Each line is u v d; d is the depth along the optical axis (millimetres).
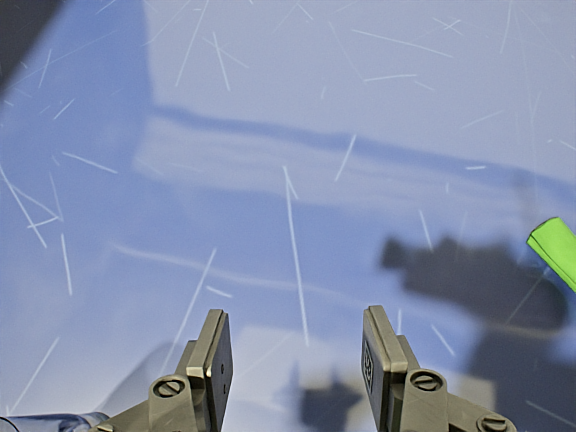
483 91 479
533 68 490
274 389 365
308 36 532
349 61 510
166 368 378
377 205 430
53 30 580
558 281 384
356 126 470
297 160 458
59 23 585
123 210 448
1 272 428
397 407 113
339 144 462
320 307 392
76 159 480
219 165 462
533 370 354
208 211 440
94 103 513
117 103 510
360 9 547
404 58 507
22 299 414
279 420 354
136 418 105
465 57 502
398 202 429
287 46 527
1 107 526
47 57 557
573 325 366
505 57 499
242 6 565
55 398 371
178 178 459
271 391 364
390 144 458
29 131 504
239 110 491
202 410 114
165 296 406
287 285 403
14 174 479
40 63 553
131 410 109
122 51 547
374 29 530
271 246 420
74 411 366
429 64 501
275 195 442
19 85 540
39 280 421
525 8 533
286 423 353
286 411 357
